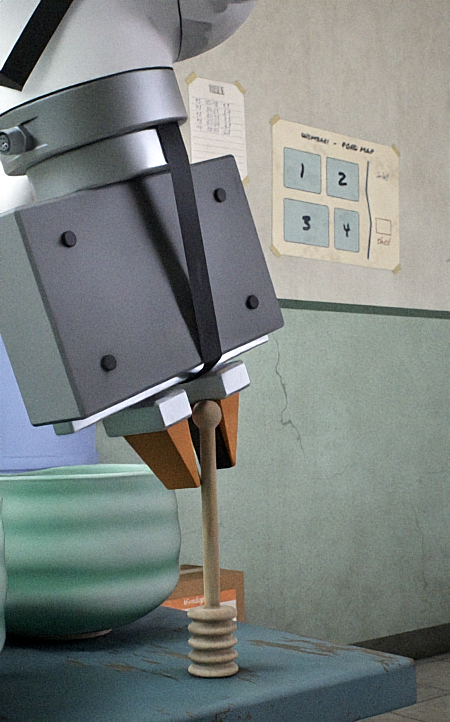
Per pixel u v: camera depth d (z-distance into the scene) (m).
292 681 0.420
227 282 0.456
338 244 3.459
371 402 3.520
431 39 3.819
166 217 0.434
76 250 0.397
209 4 0.413
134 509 0.491
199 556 3.035
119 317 0.408
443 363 3.765
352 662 0.451
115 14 0.398
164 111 0.409
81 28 0.392
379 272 3.579
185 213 0.427
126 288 0.413
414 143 3.729
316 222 3.401
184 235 0.427
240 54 3.235
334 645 0.484
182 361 0.430
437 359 3.746
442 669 3.457
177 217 0.439
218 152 3.157
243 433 3.163
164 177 0.437
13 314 0.396
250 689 0.409
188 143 3.089
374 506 3.503
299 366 3.322
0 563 0.380
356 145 3.538
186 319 0.435
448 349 3.787
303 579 3.285
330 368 3.408
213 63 3.165
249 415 3.181
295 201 3.347
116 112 0.397
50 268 0.387
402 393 3.619
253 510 3.171
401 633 3.553
